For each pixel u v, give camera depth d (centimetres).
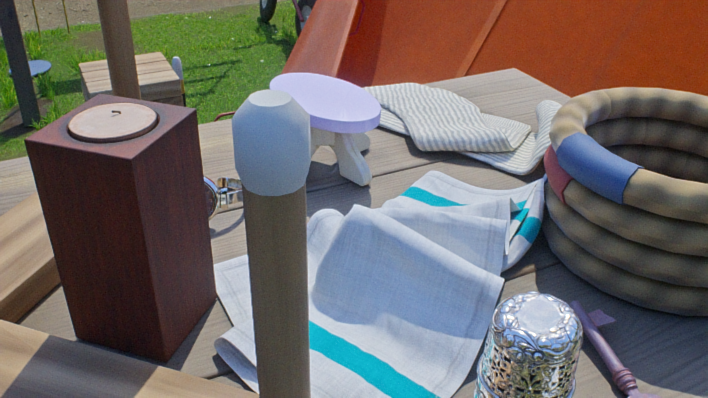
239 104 286.4
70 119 30.5
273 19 392.7
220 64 328.4
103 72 164.0
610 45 124.9
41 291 37.7
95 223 30.4
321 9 202.8
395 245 35.9
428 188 48.4
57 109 278.7
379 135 56.7
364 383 32.3
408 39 174.4
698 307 36.7
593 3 130.5
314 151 49.9
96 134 29.3
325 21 194.4
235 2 422.1
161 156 30.0
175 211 32.0
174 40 358.0
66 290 33.5
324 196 48.1
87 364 31.1
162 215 31.0
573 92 129.4
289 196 19.4
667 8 117.1
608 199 36.7
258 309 21.7
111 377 30.5
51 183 30.0
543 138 50.2
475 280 34.0
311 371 32.8
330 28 188.9
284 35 362.1
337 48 178.4
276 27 379.9
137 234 29.9
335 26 186.1
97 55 332.5
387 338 35.3
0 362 31.0
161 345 33.3
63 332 35.7
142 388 29.9
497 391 25.6
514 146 53.2
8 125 266.9
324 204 47.2
